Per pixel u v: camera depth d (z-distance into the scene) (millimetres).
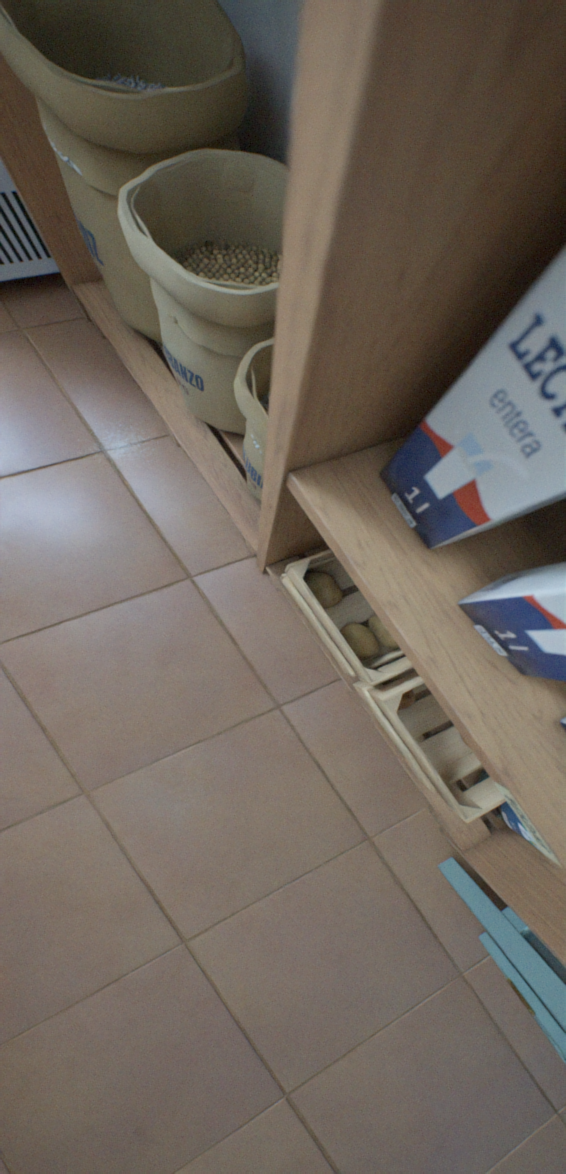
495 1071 636
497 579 261
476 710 243
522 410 140
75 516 657
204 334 414
